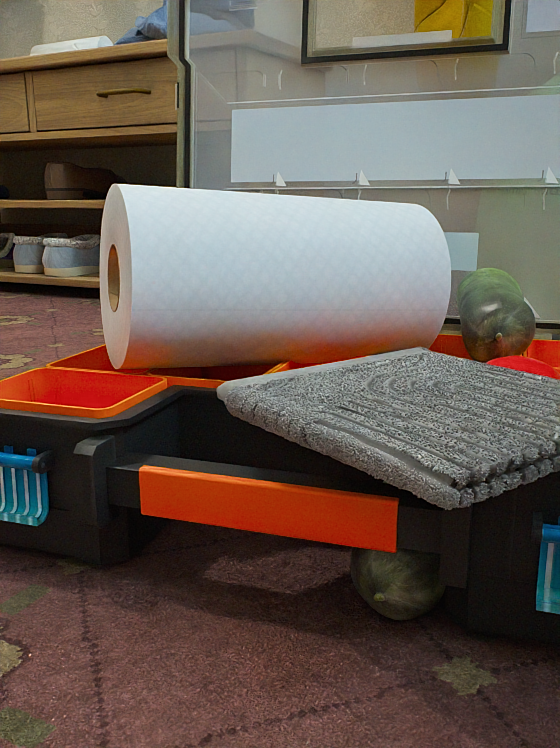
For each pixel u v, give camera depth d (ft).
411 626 1.194
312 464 1.460
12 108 4.628
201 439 1.532
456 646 1.141
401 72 4.561
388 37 4.548
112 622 1.213
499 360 1.477
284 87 4.224
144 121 4.198
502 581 1.114
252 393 1.219
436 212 4.664
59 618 1.226
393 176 2.107
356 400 1.171
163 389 1.510
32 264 5.083
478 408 1.126
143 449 1.402
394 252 1.640
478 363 1.418
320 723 0.980
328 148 2.159
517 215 3.190
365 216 1.662
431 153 2.064
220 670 1.090
